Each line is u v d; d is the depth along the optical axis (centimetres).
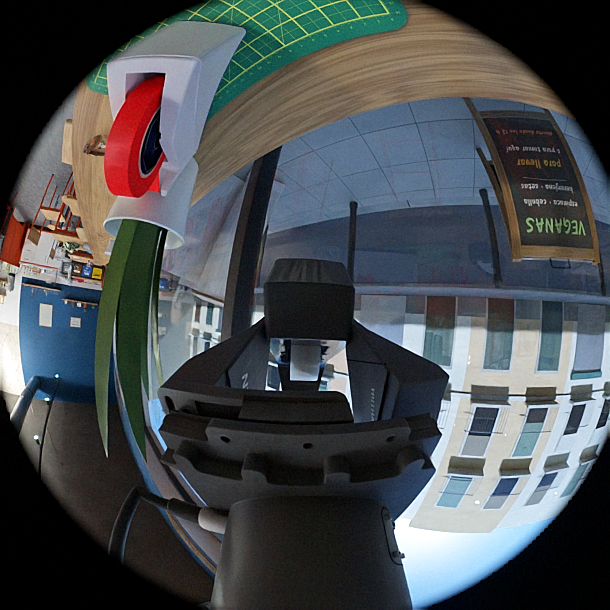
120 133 6.1
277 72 11.7
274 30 5.9
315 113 18.0
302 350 13.3
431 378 5.9
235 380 7.2
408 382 5.9
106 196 29.2
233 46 6.3
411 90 11.9
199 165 27.5
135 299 22.2
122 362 19.7
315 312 11.1
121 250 20.3
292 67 11.1
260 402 5.3
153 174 14.6
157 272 26.6
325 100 15.8
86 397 276.7
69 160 25.7
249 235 51.6
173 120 9.0
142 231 22.4
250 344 9.1
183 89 6.4
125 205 17.7
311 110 17.6
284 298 11.4
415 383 5.9
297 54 9.3
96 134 11.0
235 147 24.2
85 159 14.5
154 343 26.9
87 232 46.6
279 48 8.3
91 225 41.9
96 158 16.1
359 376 9.8
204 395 5.1
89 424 213.6
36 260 141.4
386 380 6.8
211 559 38.0
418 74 9.4
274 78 12.6
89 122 7.8
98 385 16.4
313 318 11.0
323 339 10.6
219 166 28.5
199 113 12.2
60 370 220.0
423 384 5.9
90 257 198.1
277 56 9.4
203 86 8.2
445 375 6.0
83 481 79.0
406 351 8.0
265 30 5.8
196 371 6.2
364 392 9.0
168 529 103.8
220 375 6.2
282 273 12.3
